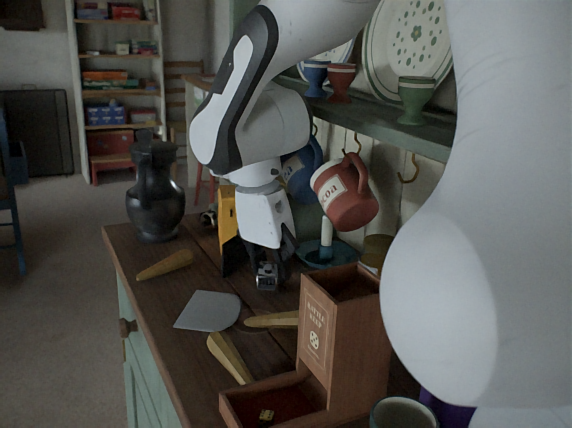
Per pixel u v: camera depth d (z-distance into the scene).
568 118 0.248
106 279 2.767
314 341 0.630
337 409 0.624
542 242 0.226
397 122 0.728
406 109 0.721
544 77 0.261
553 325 0.217
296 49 0.581
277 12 0.567
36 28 3.968
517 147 0.253
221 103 0.655
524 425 0.317
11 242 3.159
